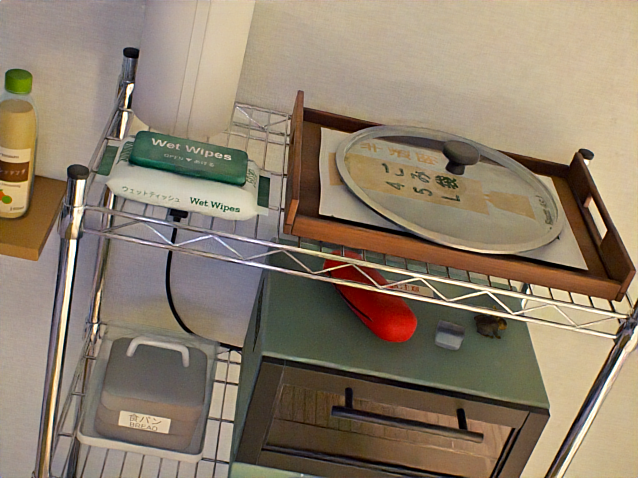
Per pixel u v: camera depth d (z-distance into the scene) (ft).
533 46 3.911
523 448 3.672
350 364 3.544
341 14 3.848
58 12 3.858
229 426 5.071
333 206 3.280
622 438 5.083
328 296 3.867
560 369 4.832
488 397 3.592
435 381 3.577
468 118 4.088
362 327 3.748
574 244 3.464
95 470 5.261
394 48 3.923
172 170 3.069
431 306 3.978
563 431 5.061
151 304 4.643
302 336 3.614
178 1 3.269
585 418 3.459
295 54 3.942
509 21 3.855
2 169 3.770
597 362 4.805
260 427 3.629
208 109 3.506
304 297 3.823
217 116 3.554
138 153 3.064
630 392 4.909
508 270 3.219
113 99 4.061
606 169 4.213
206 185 3.068
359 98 4.045
